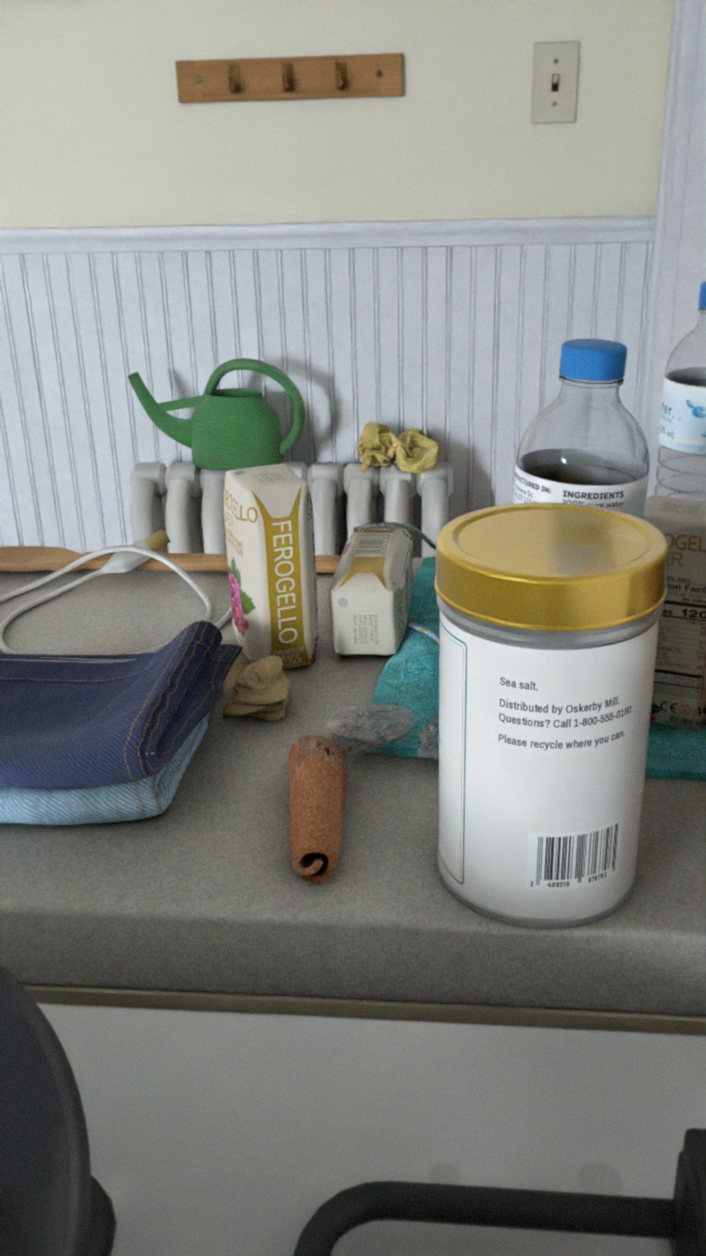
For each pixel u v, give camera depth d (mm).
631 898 422
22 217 1937
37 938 431
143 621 670
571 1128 354
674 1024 419
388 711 522
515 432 2004
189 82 1812
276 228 1884
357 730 508
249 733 544
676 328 1718
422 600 676
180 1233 325
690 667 509
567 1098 365
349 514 1872
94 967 435
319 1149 350
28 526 2167
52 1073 261
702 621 499
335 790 463
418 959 418
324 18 1769
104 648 637
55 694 545
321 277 1925
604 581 353
